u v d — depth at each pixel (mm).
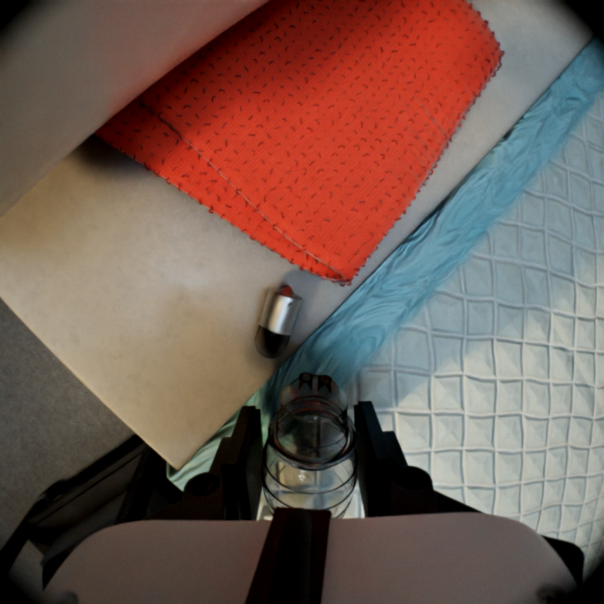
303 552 50
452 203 176
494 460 194
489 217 181
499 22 178
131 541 64
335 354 168
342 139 142
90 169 141
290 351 165
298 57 136
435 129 149
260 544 63
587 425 210
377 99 144
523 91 184
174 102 127
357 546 61
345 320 168
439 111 148
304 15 135
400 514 85
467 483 191
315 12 135
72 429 971
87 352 146
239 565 59
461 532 62
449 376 182
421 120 147
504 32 179
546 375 198
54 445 962
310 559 52
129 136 130
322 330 166
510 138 181
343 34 138
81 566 58
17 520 946
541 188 188
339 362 169
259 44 132
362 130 143
